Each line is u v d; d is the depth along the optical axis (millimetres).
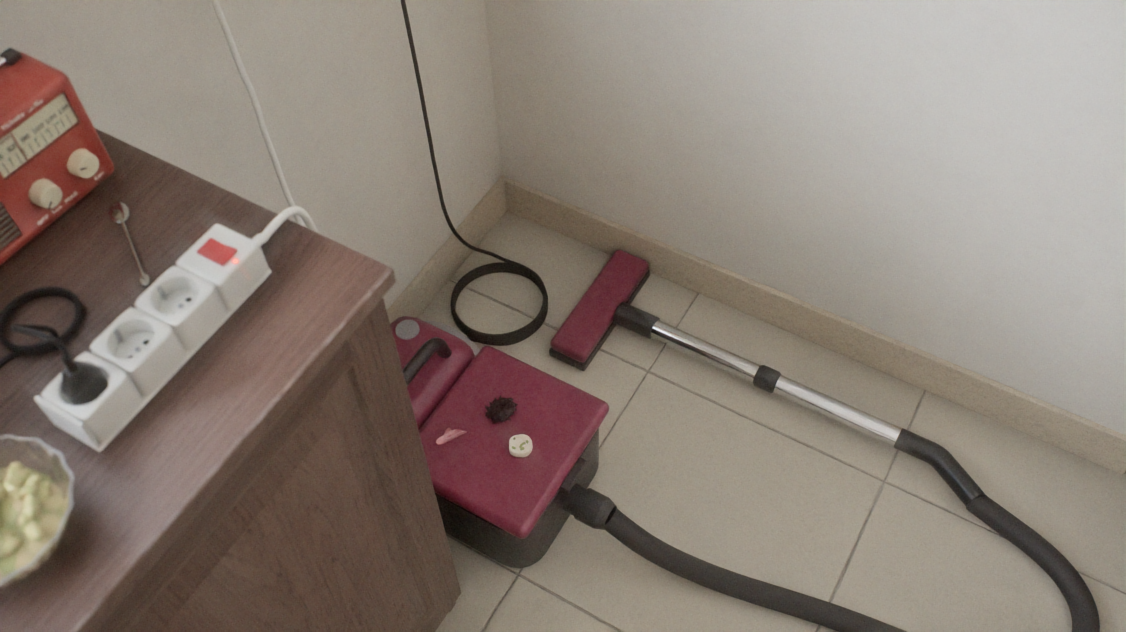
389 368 1072
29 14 1014
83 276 972
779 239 1803
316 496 1046
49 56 1053
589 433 1611
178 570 879
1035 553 1649
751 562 1683
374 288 955
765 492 1757
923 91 1435
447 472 1572
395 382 1097
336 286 957
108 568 797
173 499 831
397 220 1801
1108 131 1334
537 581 1673
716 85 1625
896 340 1827
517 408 1637
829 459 1792
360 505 1146
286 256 980
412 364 1622
